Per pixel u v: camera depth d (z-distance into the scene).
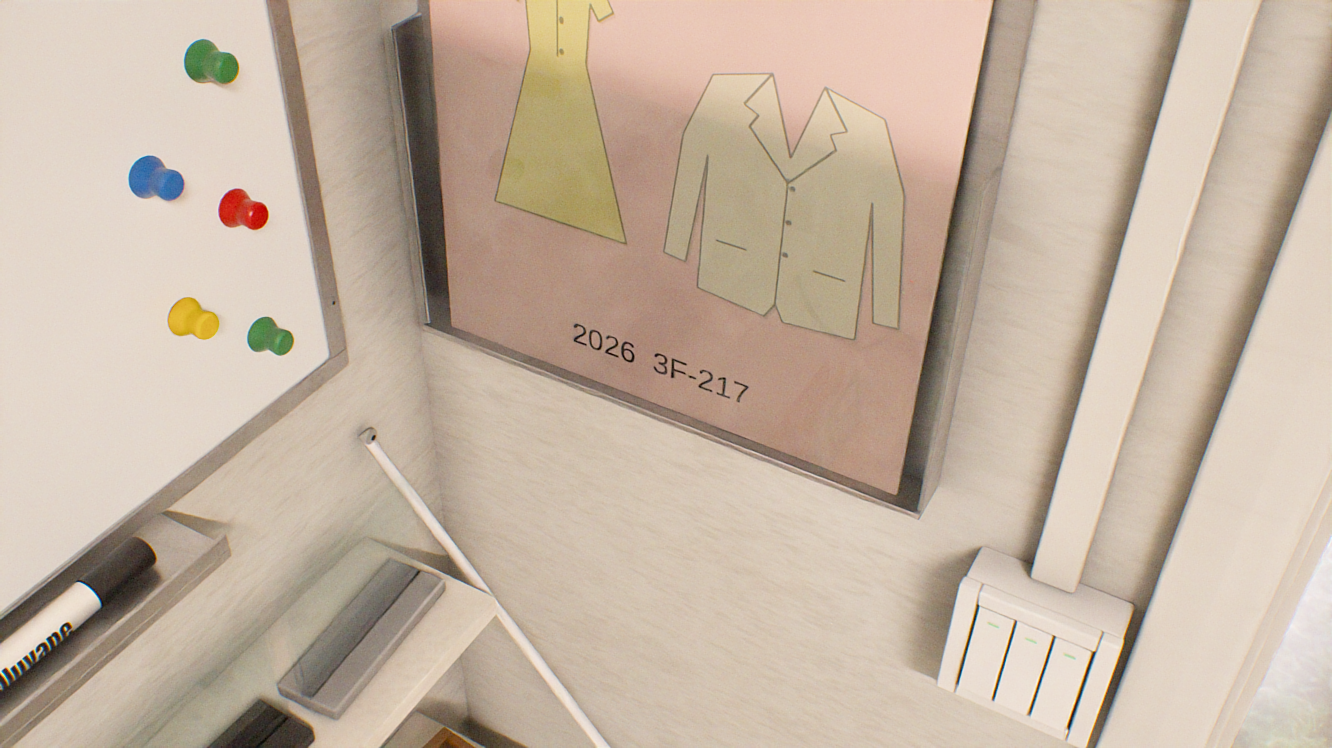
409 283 0.832
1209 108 0.507
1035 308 0.612
